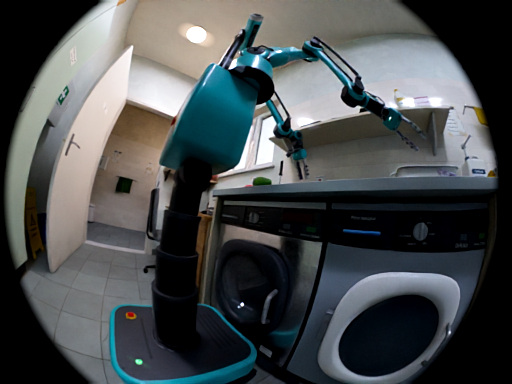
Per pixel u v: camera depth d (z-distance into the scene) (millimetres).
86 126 681
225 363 289
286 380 299
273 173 1464
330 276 384
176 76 1883
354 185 336
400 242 255
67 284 351
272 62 414
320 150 1131
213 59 1693
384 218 306
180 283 362
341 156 986
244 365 294
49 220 354
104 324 329
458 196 123
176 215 387
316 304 382
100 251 1131
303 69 1435
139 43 1048
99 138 1077
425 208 214
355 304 268
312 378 242
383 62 652
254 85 384
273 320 428
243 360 317
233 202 820
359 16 460
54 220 425
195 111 291
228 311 601
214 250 853
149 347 250
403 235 253
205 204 2389
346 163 950
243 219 727
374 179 297
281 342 407
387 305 249
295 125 1379
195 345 346
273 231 582
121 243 1701
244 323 513
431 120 350
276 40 1269
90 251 990
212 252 843
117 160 2511
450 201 169
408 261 224
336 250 395
